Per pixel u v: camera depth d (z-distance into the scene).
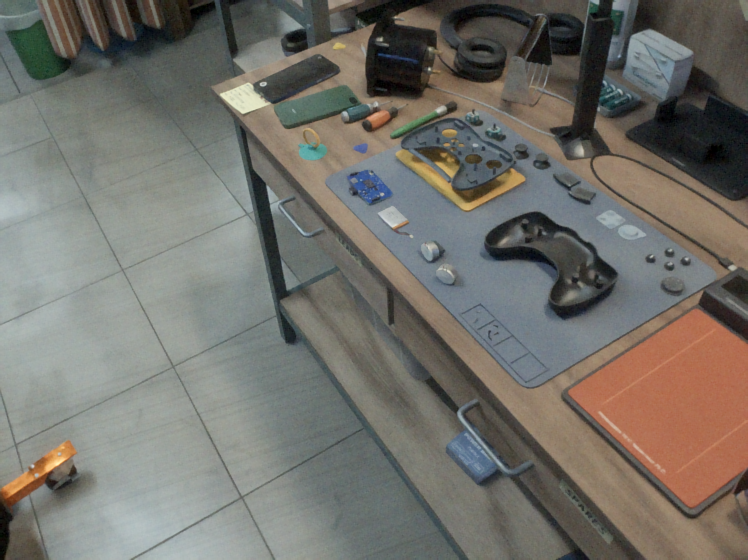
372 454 1.569
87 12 2.704
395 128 1.160
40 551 1.499
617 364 0.788
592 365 0.802
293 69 1.307
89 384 1.794
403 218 0.995
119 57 2.980
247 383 1.741
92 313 1.965
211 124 2.552
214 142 2.475
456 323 0.866
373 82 1.202
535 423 0.759
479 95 1.199
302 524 1.475
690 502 0.672
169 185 2.330
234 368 1.777
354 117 1.177
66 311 1.982
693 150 1.011
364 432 1.609
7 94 2.870
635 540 0.663
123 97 2.752
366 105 1.184
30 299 2.032
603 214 0.962
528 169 1.046
